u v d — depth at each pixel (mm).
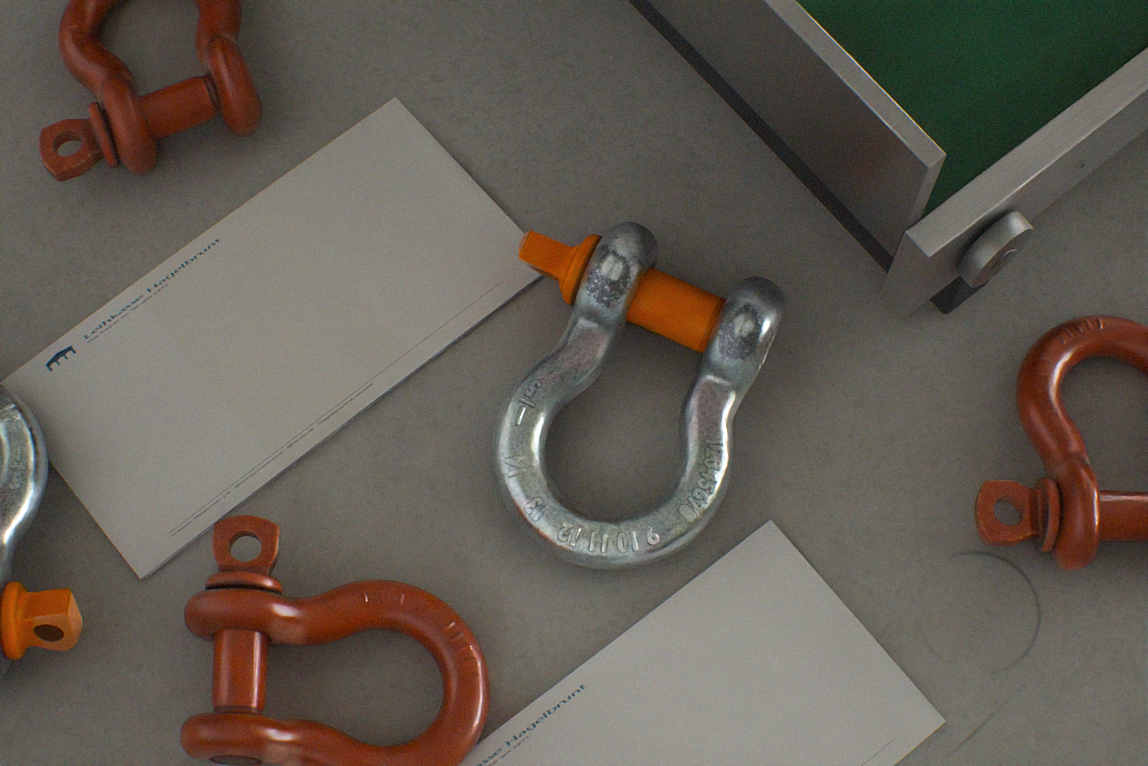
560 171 881
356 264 854
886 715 781
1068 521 779
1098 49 819
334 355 836
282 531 807
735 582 802
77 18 879
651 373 842
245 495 809
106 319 839
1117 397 846
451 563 804
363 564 803
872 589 807
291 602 760
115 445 816
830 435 834
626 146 887
